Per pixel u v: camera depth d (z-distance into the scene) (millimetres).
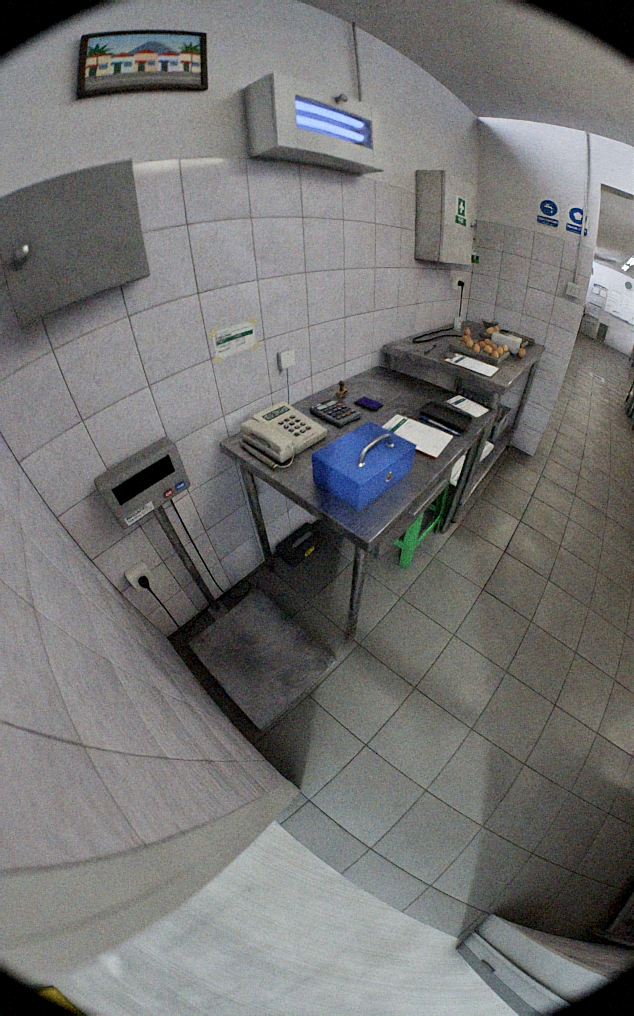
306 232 763
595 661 1031
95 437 687
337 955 324
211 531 1193
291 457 909
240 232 637
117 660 479
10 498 400
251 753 837
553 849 499
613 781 609
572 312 1289
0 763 87
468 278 1613
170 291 622
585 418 2586
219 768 479
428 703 1058
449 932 343
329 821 768
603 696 905
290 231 728
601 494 1787
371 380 1267
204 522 1142
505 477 1934
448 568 1486
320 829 747
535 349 1476
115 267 438
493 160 910
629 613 1149
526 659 1119
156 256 538
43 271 333
